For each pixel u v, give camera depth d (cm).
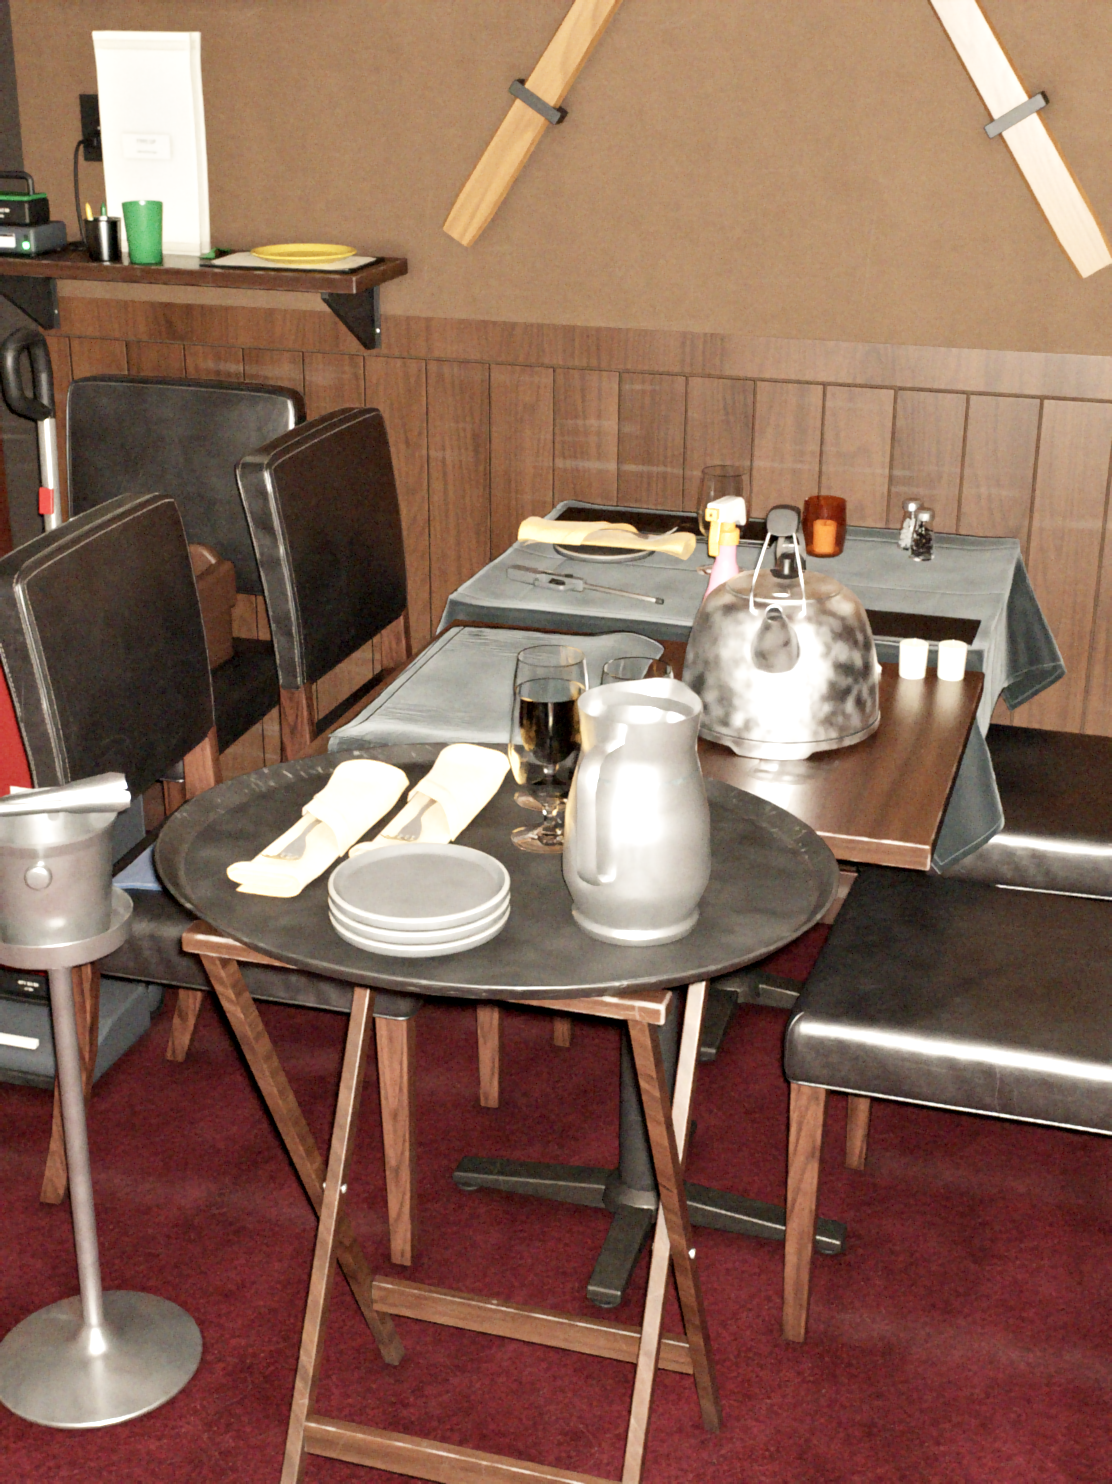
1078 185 299.5
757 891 189.0
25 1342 247.2
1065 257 309.6
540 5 319.6
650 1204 269.1
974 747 269.2
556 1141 293.2
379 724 240.3
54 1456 230.5
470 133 330.3
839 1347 249.7
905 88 307.8
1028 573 328.7
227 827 202.3
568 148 326.4
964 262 314.3
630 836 173.3
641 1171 269.2
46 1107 301.0
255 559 354.8
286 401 346.9
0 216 340.2
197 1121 297.6
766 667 231.8
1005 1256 267.6
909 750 238.2
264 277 324.2
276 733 382.4
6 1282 260.9
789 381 330.1
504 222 333.9
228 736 335.0
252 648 356.2
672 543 310.4
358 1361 246.6
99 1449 231.6
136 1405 237.4
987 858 285.2
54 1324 250.0
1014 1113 228.3
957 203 311.5
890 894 262.0
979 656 268.7
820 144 314.4
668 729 171.2
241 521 353.3
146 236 330.0
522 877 191.6
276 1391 241.3
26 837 227.0
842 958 245.5
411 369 348.0
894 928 252.4
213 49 338.2
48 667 246.7
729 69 314.5
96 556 259.3
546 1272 263.7
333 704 376.4
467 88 327.8
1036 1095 226.4
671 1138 186.6
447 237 337.7
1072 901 261.1
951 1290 260.6
